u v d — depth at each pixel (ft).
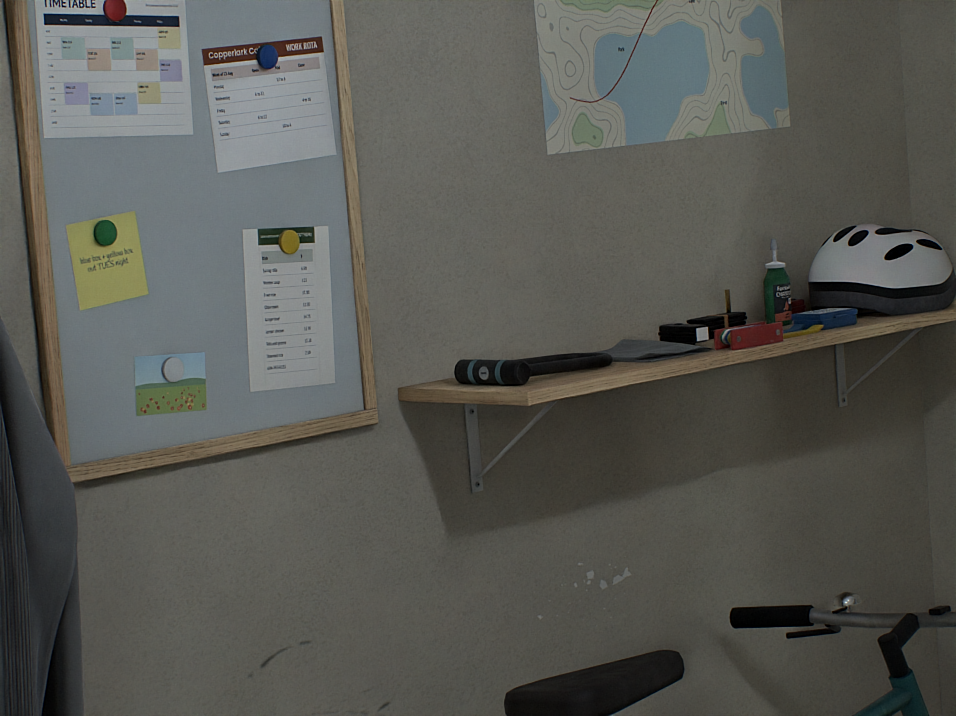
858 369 12.418
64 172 8.747
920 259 11.609
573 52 10.794
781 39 11.906
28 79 8.609
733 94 11.634
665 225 11.280
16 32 8.570
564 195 10.767
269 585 9.533
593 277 10.915
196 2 9.182
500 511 10.490
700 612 11.502
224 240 9.295
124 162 8.943
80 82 8.791
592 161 10.901
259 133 9.414
